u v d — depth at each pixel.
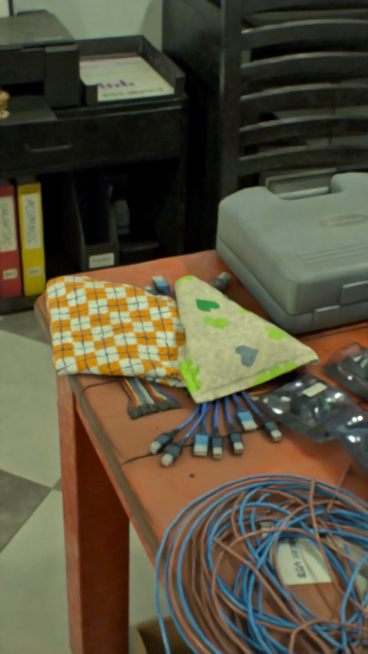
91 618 1.480
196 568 0.829
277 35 1.908
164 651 1.542
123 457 0.945
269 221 1.185
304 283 1.082
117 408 1.006
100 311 1.120
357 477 0.932
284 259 1.108
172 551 0.824
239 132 1.976
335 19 2.113
